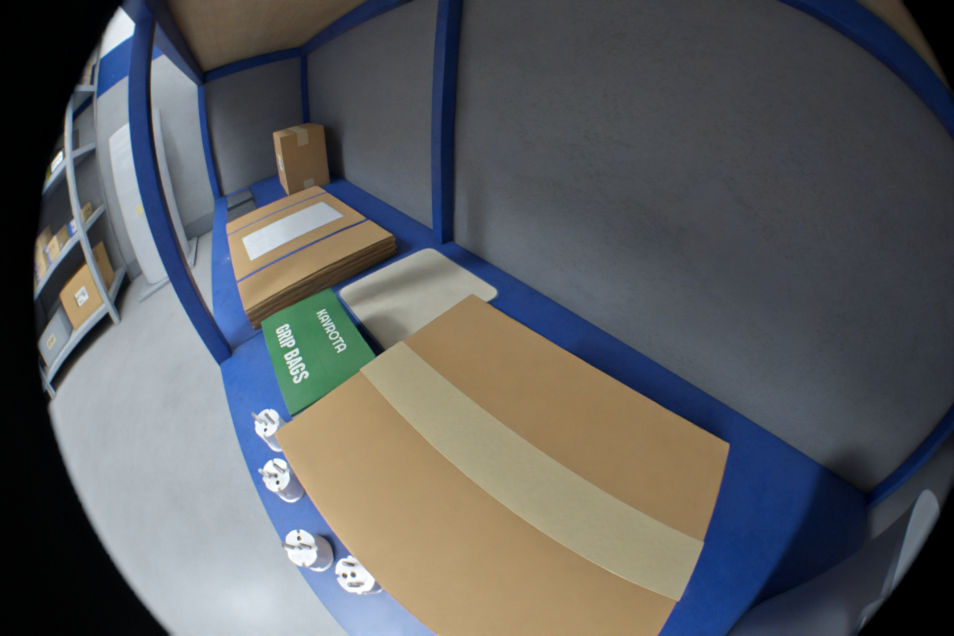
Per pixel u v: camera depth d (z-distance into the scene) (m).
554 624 0.099
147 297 0.624
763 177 0.296
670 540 0.139
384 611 0.185
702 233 0.394
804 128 0.222
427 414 0.209
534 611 0.107
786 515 0.257
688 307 0.457
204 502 0.272
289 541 0.193
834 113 0.176
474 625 0.097
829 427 0.300
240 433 0.307
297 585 0.245
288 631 0.156
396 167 0.860
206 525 0.236
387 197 0.973
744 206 0.333
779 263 0.322
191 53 0.326
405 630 0.171
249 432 0.314
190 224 0.957
